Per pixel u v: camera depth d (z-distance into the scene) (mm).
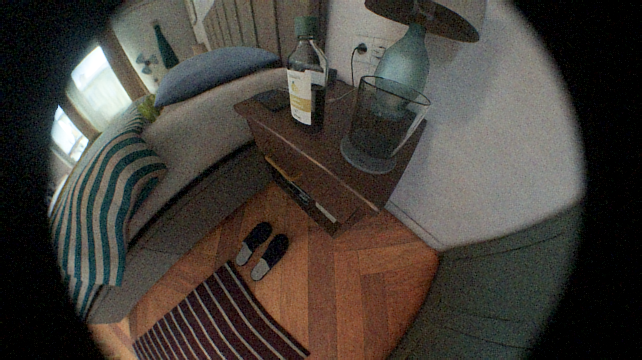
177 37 713
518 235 154
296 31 84
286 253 580
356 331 388
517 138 111
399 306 437
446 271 403
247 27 359
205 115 276
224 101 296
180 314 324
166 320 277
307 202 550
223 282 467
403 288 483
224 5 275
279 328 385
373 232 646
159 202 267
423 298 441
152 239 291
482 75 115
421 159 397
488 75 103
